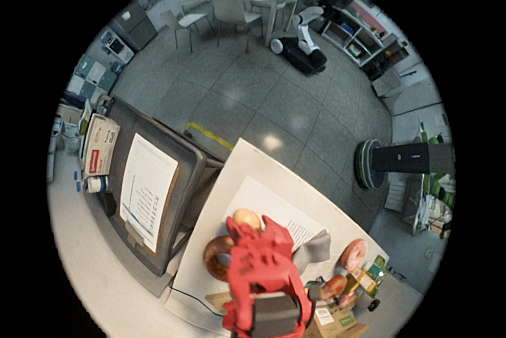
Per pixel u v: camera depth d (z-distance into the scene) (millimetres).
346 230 238
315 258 229
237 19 524
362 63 893
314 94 1088
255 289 81
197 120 1063
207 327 196
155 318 125
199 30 923
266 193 221
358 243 213
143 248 260
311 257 232
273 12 453
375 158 828
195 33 927
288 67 1053
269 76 1057
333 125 1120
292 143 1116
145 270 254
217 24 927
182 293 233
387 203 1023
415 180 541
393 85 536
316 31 982
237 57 1020
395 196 889
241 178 218
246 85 1057
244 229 130
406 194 670
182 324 170
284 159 1122
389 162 622
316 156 1134
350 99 1106
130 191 241
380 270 168
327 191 1164
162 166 243
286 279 76
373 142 890
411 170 340
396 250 569
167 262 266
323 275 245
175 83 1009
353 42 749
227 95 1057
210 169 588
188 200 260
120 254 206
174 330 129
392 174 1106
